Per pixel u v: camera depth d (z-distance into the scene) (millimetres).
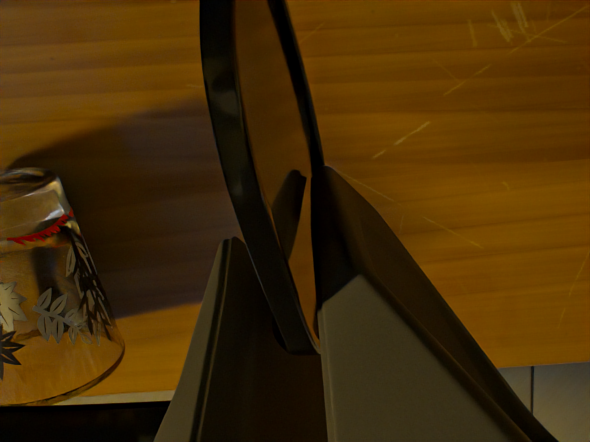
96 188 258
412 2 229
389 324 93
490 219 259
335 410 90
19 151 253
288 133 116
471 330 278
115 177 256
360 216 122
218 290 127
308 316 116
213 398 112
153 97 244
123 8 232
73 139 251
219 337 119
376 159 251
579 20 230
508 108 242
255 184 90
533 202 256
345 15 231
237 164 89
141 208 261
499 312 275
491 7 229
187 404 112
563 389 1228
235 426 112
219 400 112
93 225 264
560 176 252
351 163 252
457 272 268
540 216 258
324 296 105
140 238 266
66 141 251
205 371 115
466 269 267
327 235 114
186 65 239
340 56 237
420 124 245
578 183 252
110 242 267
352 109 244
